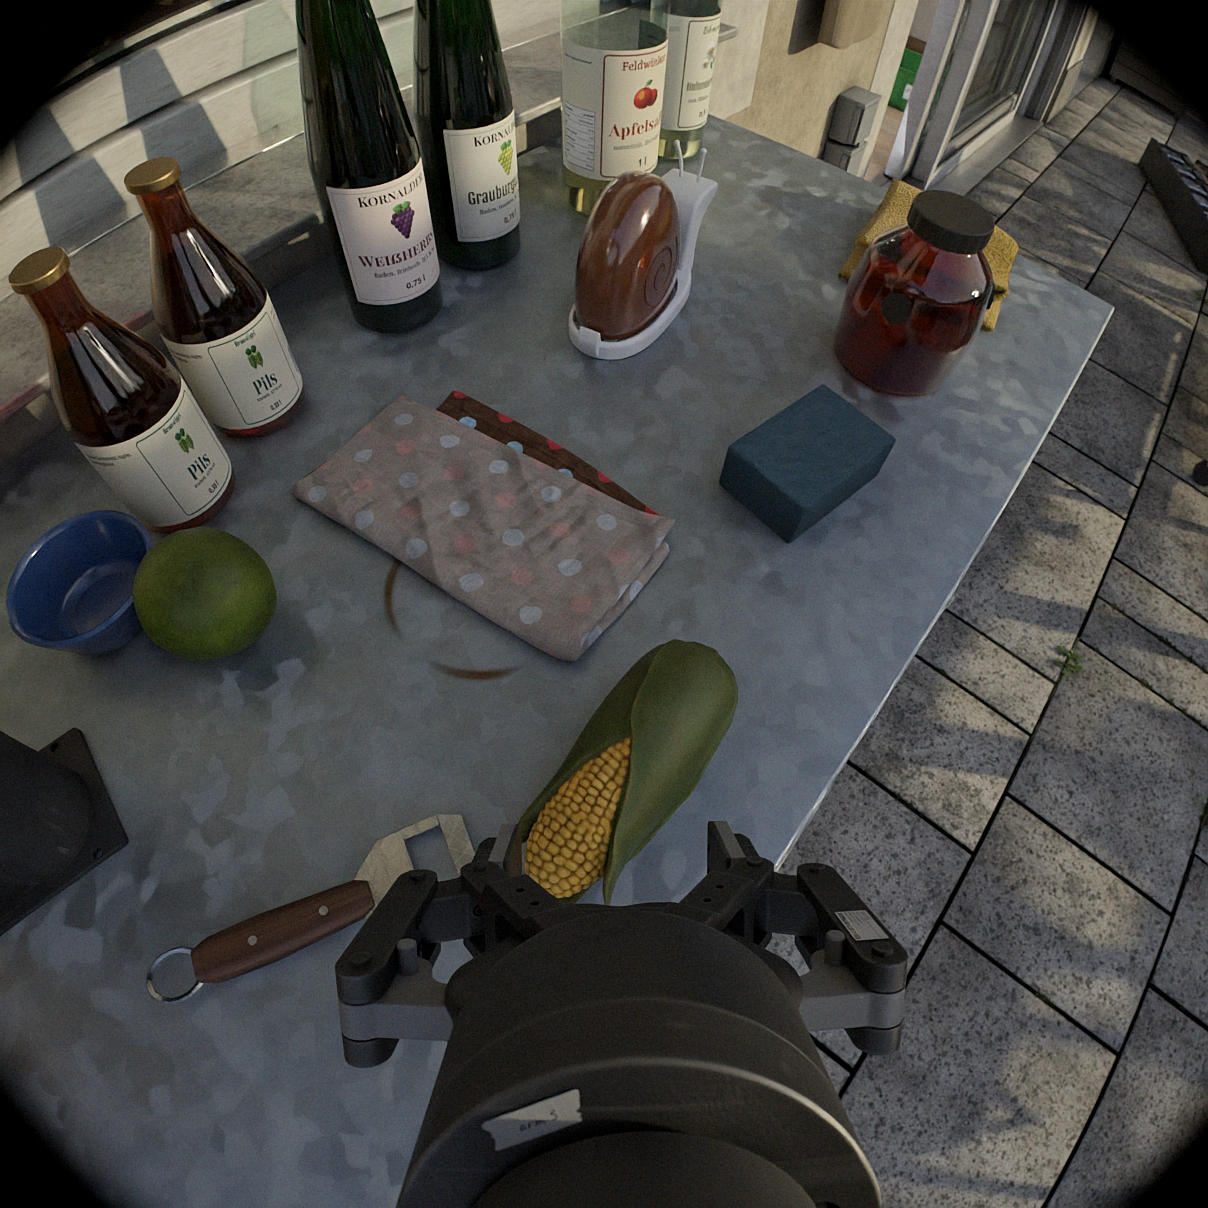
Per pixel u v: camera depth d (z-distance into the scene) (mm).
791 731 364
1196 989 1061
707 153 671
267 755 343
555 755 351
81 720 345
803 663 384
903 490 452
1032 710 1325
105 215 500
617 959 111
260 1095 268
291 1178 252
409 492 420
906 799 1224
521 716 361
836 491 412
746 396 489
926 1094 987
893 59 1204
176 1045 274
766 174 655
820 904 182
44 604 356
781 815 341
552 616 377
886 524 437
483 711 361
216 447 396
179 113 498
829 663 385
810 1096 88
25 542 400
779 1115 86
